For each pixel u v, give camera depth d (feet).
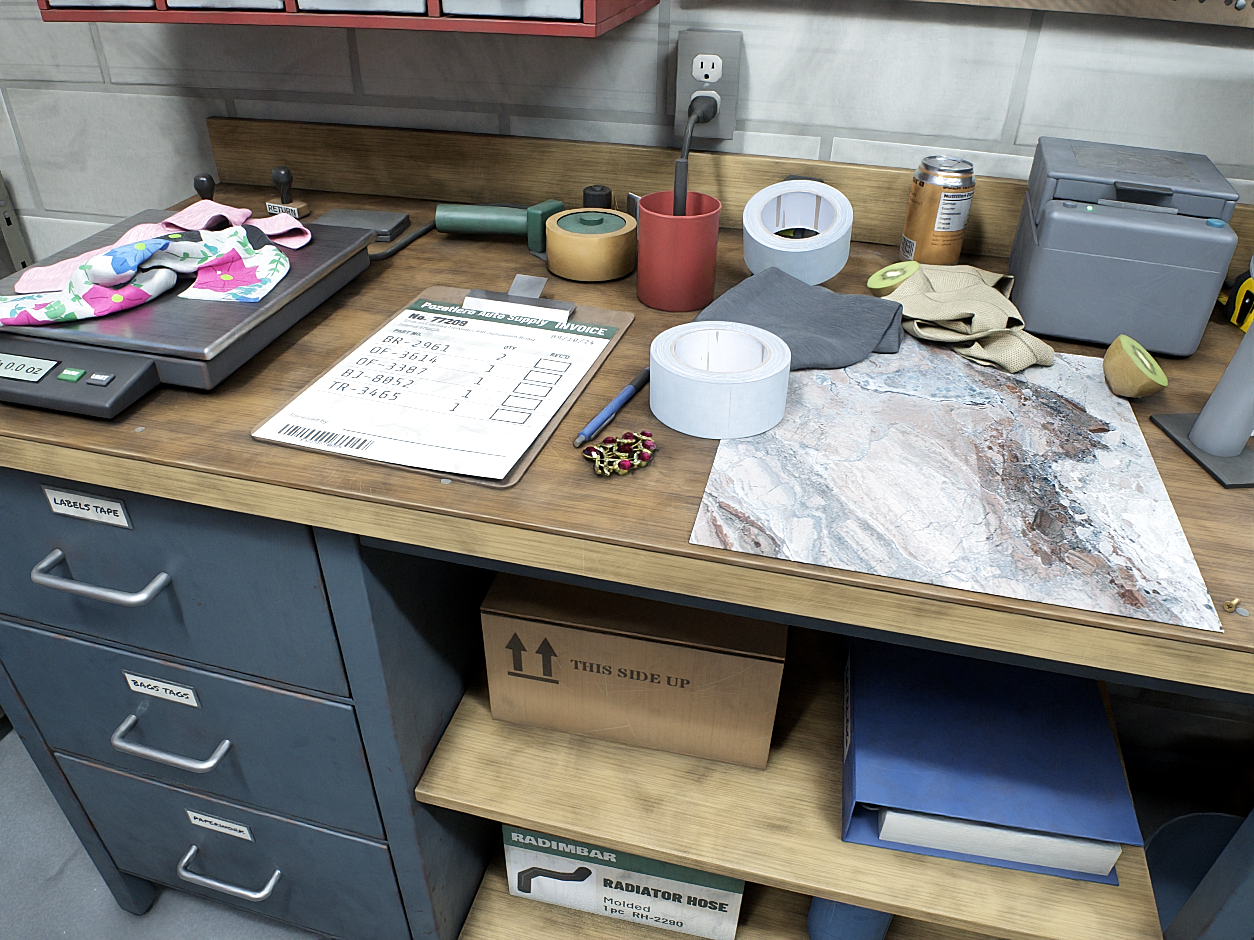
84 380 2.376
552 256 3.168
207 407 2.431
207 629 2.708
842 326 2.751
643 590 2.161
